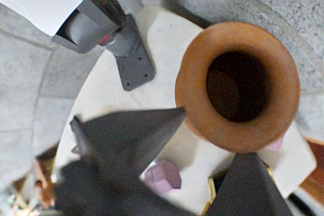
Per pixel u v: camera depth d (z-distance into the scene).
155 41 0.197
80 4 0.058
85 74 0.449
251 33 0.054
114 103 0.224
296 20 0.063
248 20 0.133
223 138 0.061
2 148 0.211
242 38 0.059
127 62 0.202
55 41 0.076
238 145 0.058
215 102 0.162
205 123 0.065
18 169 0.332
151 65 0.196
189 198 0.180
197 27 0.174
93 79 0.244
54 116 0.434
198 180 0.176
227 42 0.065
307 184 0.349
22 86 0.216
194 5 0.202
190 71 0.067
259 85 0.106
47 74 0.284
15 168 0.308
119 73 0.208
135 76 0.197
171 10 0.290
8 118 0.208
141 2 0.348
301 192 0.375
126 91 0.215
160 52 0.194
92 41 0.107
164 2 0.266
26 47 0.166
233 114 0.153
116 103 0.222
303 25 0.059
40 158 0.453
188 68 0.067
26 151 0.352
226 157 0.163
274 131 0.051
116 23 0.103
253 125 0.062
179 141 0.187
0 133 0.189
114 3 0.098
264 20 0.107
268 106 0.061
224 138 0.061
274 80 0.057
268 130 0.054
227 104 0.156
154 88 0.198
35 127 0.352
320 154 0.341
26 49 0.169
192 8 0.217
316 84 0.088
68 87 0.412
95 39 0.107
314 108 0.111
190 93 0.067
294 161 0.117
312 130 0.138
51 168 0.506
